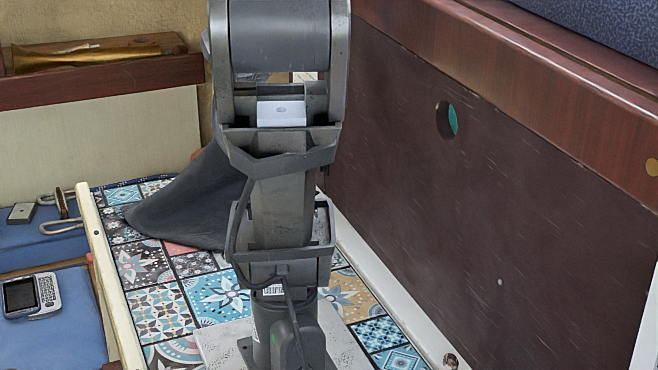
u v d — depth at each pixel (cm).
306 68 47.8
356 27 87.5
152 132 180.7
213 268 92.7
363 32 86.1
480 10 67.0
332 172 103.0
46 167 174.5
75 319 139.1
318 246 64.8
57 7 182.6
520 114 60.4
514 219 65.1
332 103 49.2
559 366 62.9
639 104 49.5
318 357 71.5
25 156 171.5
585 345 59.2
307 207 58.2
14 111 166.1
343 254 96.3
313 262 68.9
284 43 46.0
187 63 166.0
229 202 105.9
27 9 180.7
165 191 98.7
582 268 57.9
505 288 68.4
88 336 135.5
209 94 197.7
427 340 81.7
